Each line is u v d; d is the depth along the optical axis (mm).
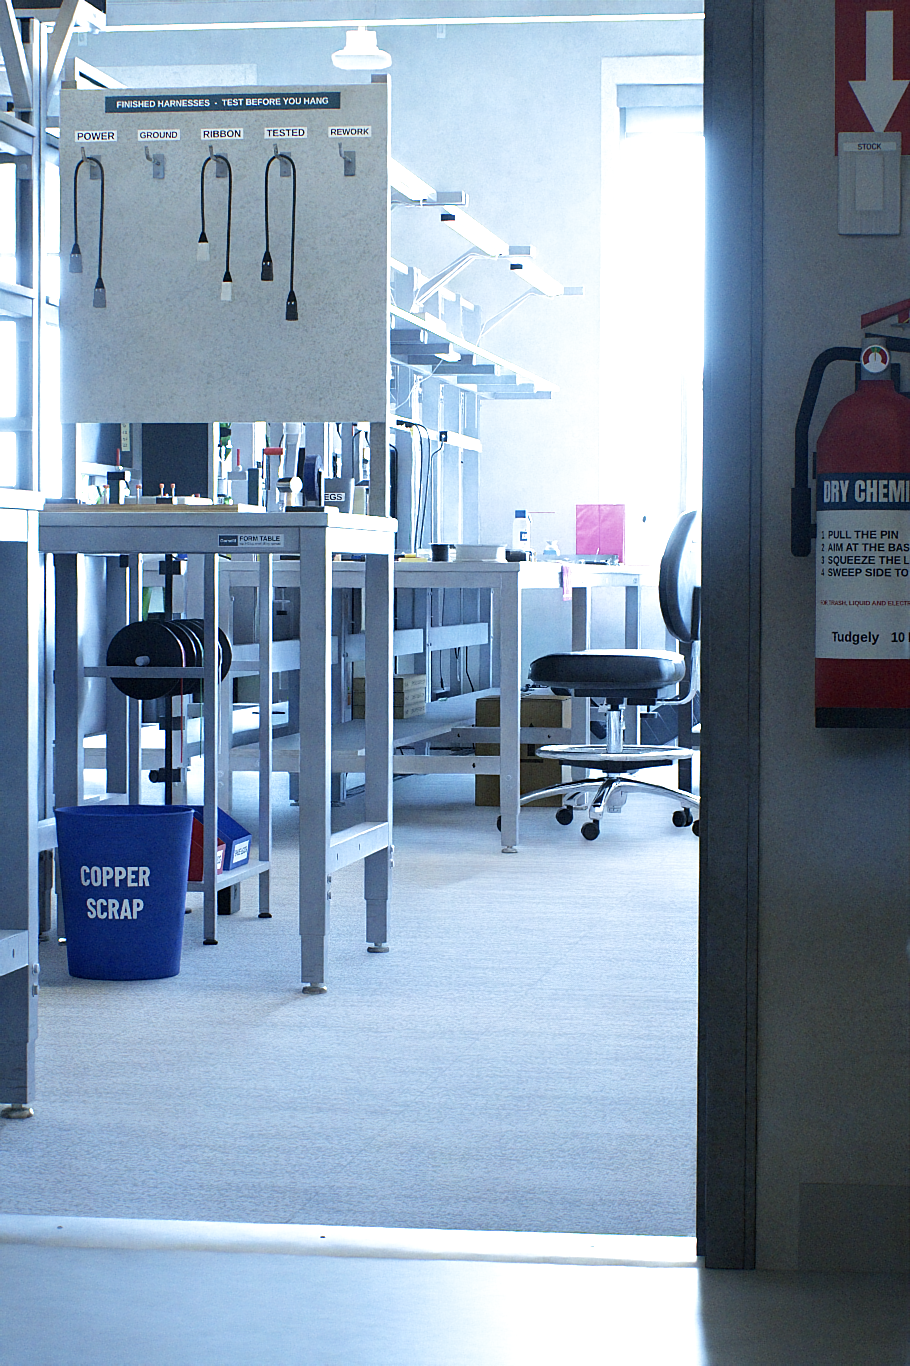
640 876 8669
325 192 6840
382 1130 4664
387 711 6852
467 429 14821
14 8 7503
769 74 3690
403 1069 5245
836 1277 3688
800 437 3607
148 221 6897
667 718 14002
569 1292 3607
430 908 7806
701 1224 3784
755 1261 3735
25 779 4724
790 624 3706
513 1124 4720
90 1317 3473
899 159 3667
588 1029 5720
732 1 3685
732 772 3713
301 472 11334
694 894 8179
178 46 15290
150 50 15310
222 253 6876
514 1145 4545
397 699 11507
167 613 7637
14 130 6798
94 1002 6052
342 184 6834
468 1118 4771
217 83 15251
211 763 6998
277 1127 4685
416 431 13093
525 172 15073
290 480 10058
